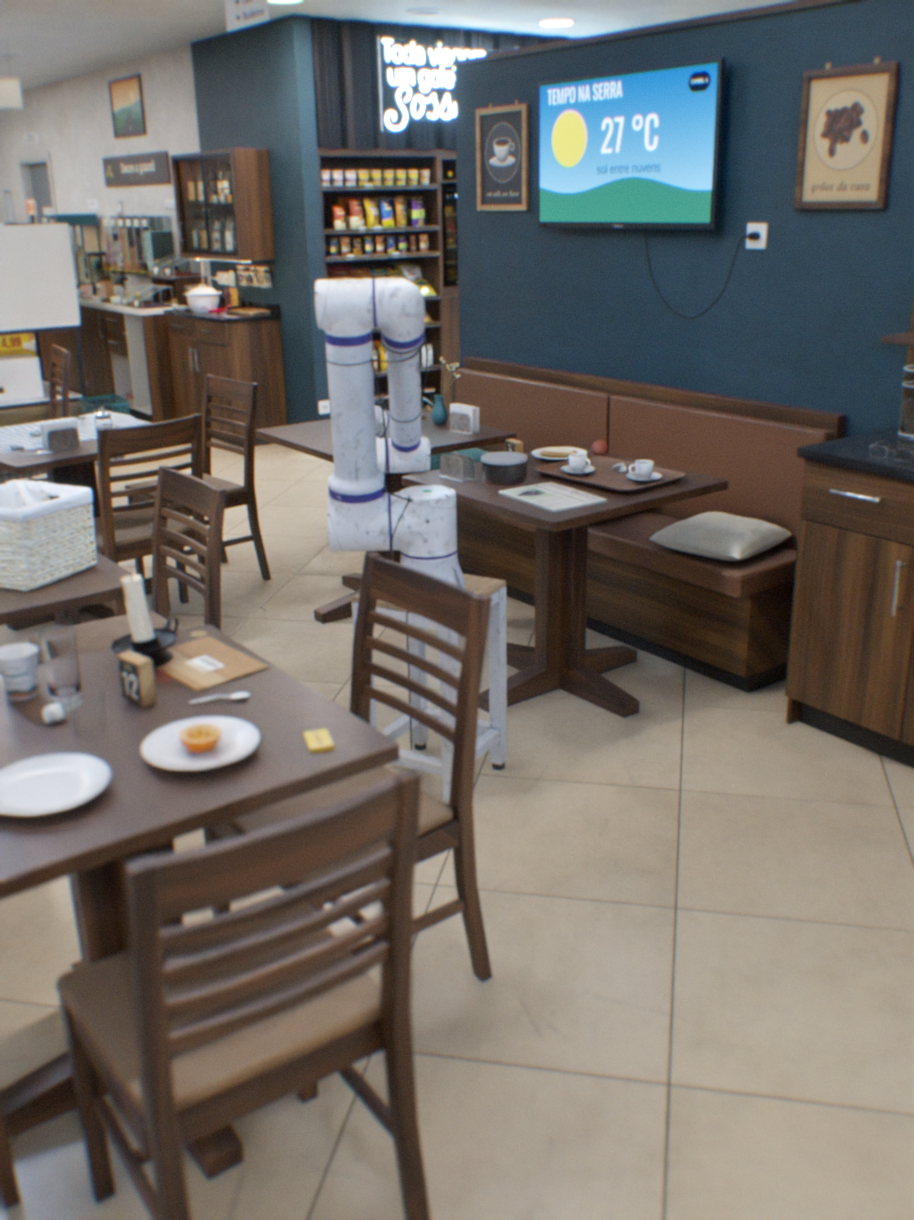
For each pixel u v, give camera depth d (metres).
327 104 7.348
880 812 3.201
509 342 5.222
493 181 5.058
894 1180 2.008
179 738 1.956
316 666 4.287
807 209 3.801
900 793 3.299
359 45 7.372
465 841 2.393
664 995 2.488
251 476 5.075
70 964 2.630
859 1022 2.394
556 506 3.468
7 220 12.484
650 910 2.785
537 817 3.214
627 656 4.227
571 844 3.077
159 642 2.368
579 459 3.834
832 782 3.369
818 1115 2.155
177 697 2.201
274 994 1.814
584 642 3.976
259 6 5.611
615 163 4.363
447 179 8.192
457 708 2.319
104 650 2.441
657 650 4.301
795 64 3.739
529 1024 2.410
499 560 4.899
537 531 3.859
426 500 3.086
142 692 2.148
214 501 3.161
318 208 7.481
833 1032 2.367
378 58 7.504
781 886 2.870
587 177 4.497
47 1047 2.371
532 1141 2.110
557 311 4.918
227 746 1.980
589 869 2.961
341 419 2.966
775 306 4.009
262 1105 1.698
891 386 3.712
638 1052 2.324
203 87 8.185
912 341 3.433
